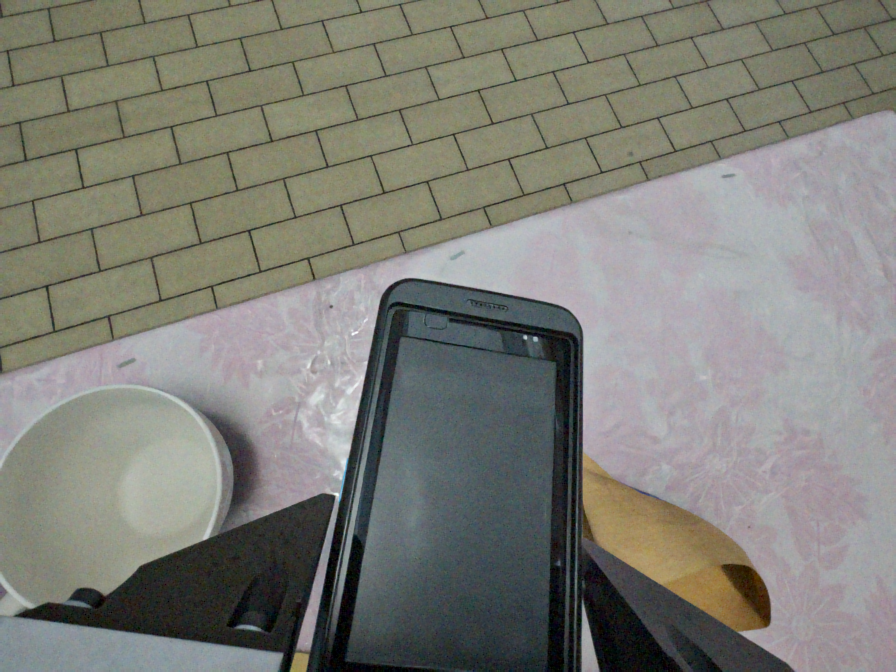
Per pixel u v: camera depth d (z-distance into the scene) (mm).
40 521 263
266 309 356
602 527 294
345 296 364
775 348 380
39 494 266
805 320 388
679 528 289
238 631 78
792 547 340
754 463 354
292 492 324
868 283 402
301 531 114
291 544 107
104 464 298
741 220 408
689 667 95
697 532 287
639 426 355
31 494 261
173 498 309
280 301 359
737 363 374
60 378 332
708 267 394
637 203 405
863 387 377
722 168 421
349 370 349
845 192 425
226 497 260
